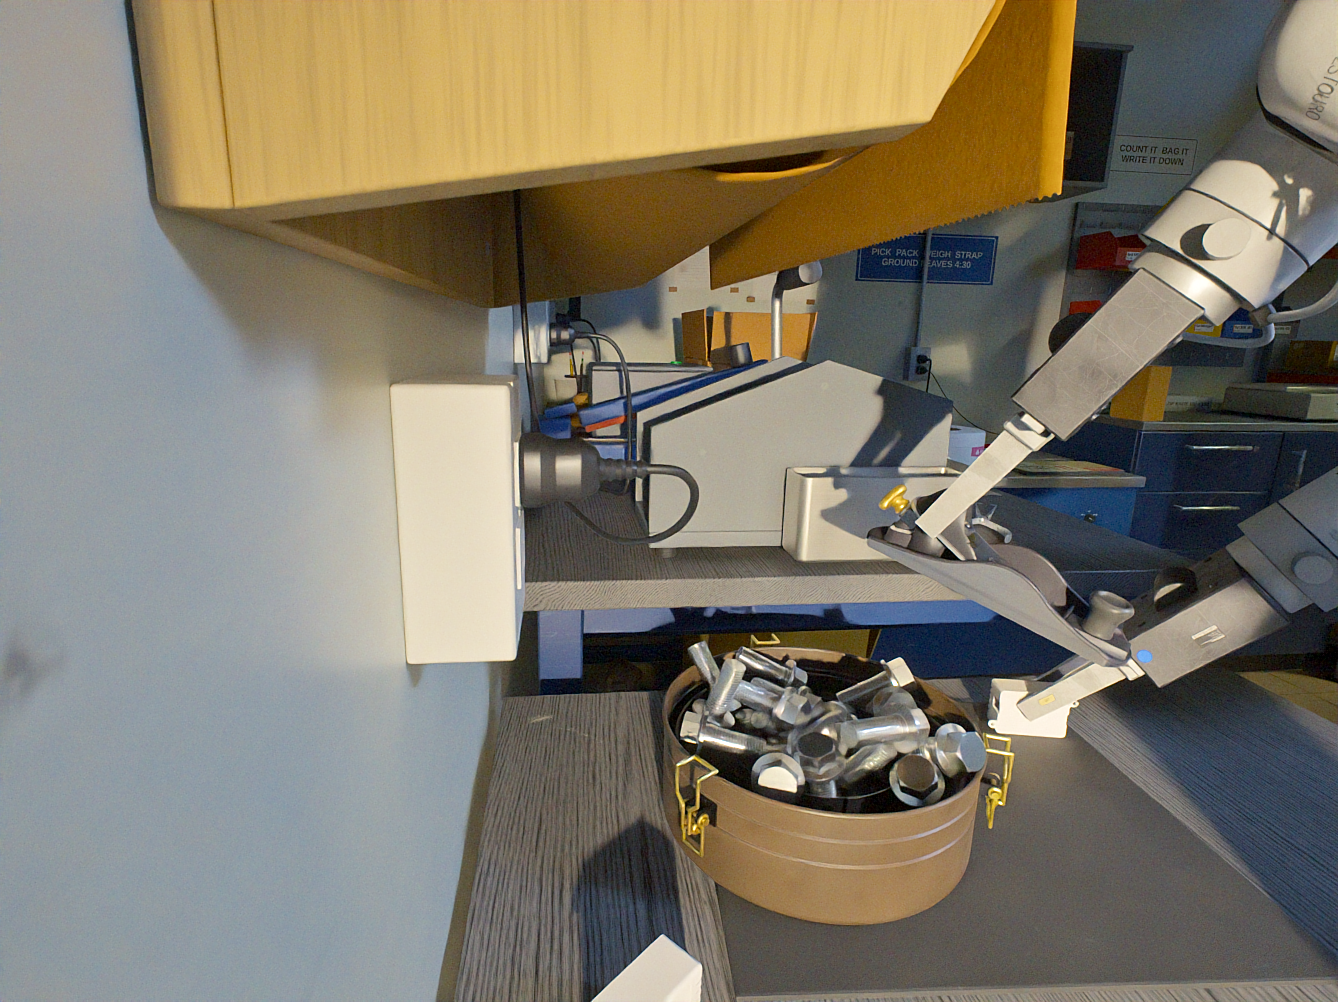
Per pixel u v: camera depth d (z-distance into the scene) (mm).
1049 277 2550
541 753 562
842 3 121
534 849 458
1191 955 385
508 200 541
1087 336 374
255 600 155
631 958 379
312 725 189
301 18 112
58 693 94
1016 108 171
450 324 424
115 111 107
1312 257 355
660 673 1969
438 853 373
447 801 402
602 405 1114
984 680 699
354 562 228
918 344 2525
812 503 679
